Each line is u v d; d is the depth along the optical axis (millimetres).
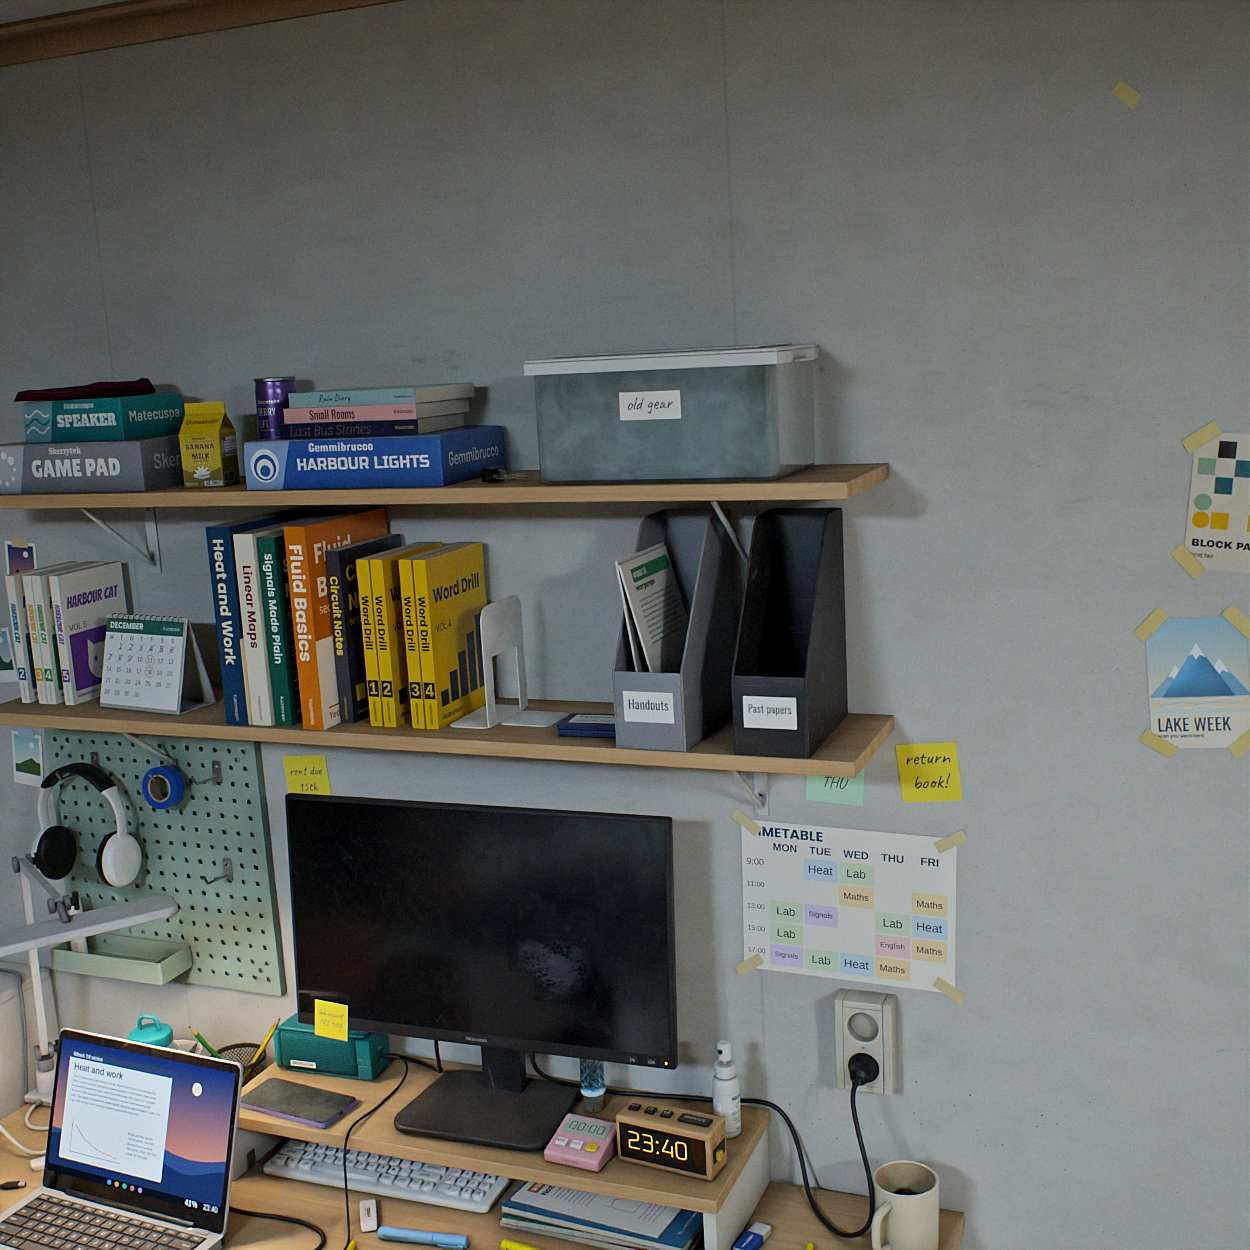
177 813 2201
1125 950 1728
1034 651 1700
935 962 1817
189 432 1887
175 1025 2309
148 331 2071
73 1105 1990
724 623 1780
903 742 1779
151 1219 1905
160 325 2061
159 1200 1911
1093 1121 1783
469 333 1887
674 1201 1750
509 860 1865
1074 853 1728
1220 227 1541
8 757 2330
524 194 1822
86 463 1918
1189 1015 1715
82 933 1834
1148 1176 1771
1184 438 1595
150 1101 1938
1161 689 1654
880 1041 1828
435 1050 1958
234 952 2213
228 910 2201
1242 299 1547
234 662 1881
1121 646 1662
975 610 1716
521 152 1813
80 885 2304
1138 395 1604
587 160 1784
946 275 1654
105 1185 1950
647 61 1733
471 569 1894
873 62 1638
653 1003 1820
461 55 1817
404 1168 1994
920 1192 1809
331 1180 1990
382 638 1827
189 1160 1899
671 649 1748
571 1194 1888
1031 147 1595
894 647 1761
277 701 1880
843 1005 1837
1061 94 1573
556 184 1804
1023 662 1707
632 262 1788
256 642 1869
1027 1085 1806
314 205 1934
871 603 1761
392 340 1930
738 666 1641
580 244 1808
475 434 1807
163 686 1982
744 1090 1954
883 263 1678
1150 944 1716
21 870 2129
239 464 2057
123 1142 1947
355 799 1935
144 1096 1943
